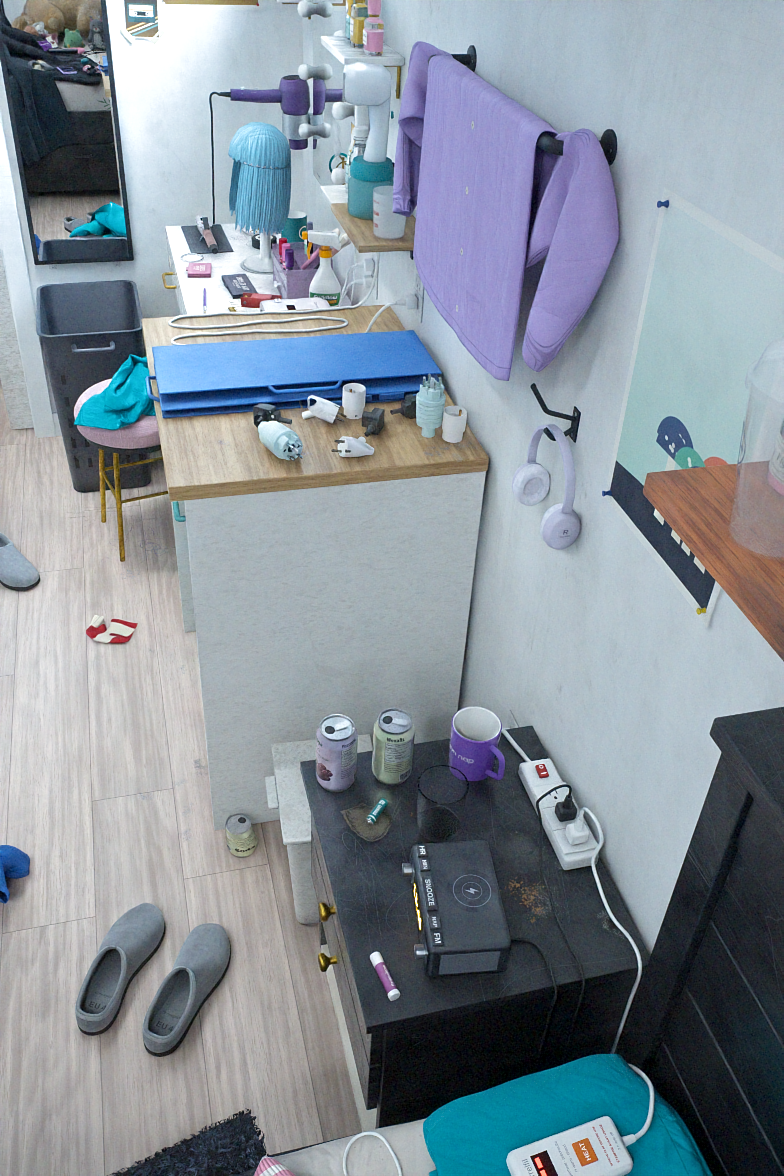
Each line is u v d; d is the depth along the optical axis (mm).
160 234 3302
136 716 2530
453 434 1860
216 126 3149
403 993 1362
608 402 1384
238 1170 1123
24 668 2652
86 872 2157
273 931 2064
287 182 2790
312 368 2004
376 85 1959
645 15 1178
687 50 1104
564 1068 1211
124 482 3341
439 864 1449
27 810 2282
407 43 2067
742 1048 1108
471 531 1931
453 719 1644
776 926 1016
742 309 1057
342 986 1604
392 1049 1399
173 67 3023
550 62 1436
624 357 1325
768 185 996
